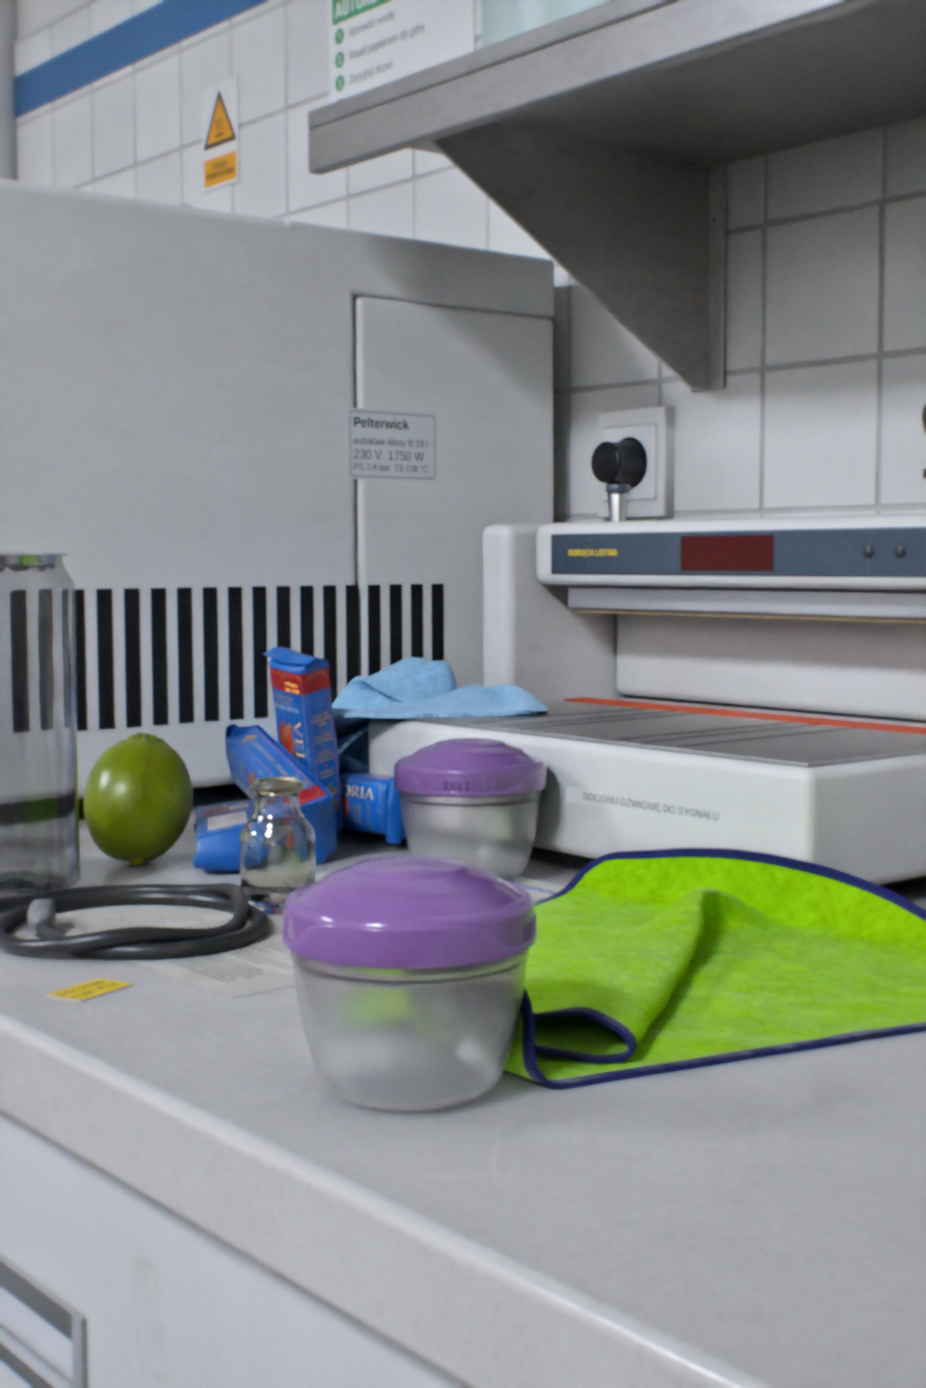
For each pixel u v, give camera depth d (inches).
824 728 36.40
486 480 50.26
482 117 38.18
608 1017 22.15
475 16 55.51
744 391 47.43
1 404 40.53
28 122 81.18
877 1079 21.51
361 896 19.93
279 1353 21.26
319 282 46.11
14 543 40.93
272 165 65.13
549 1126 19.77
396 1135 19.47
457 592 49.79
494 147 42.81
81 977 26.89
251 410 44.96
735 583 38.21
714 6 32.72
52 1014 24.71
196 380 43.86
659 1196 17.59
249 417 44.94
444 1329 16.63
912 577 34.45
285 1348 21.14
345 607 47.26
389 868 20.45
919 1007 24.66
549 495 51.90
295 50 63.56
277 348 45.37
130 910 31.95
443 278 48.82
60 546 41.70
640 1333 14.60
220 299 44.18
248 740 39.14
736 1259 16.01
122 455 42.63
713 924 29.53
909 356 43.15
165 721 43.80
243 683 45.27
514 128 43.19
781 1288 15.38
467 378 49.59
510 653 43.22
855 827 30.94
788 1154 18.82
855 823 30.93
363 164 60.64
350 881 20.32
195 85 69.18
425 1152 18.91
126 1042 23.26
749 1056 22.36
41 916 29.57
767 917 30.49
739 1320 14.73
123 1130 21.68
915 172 42.76
